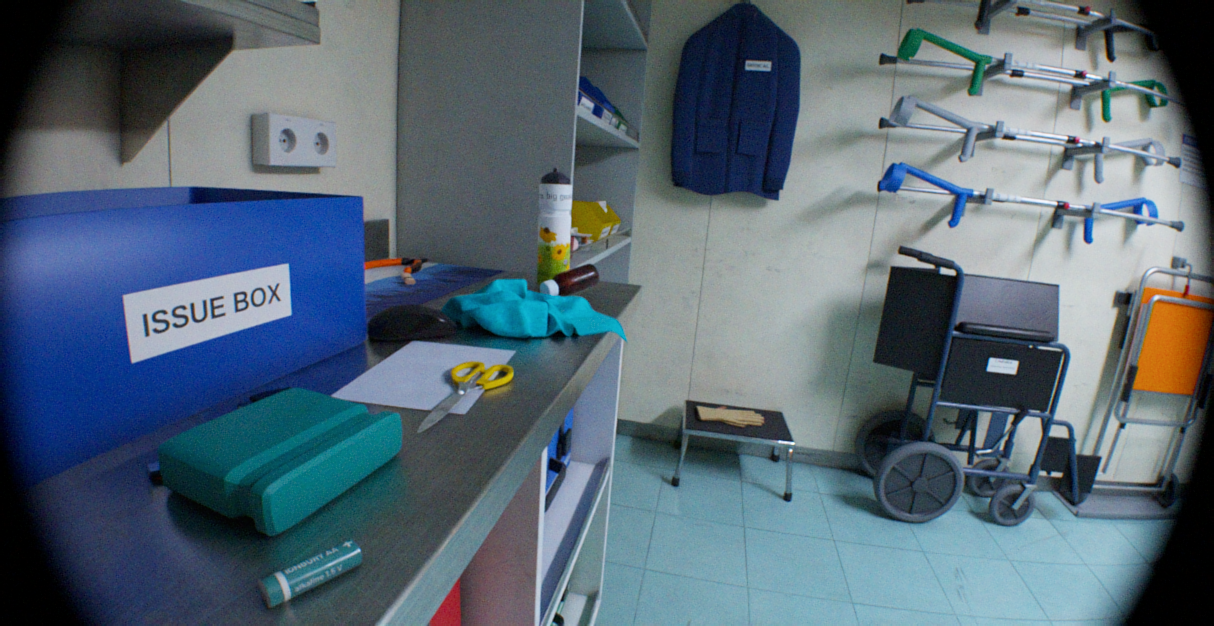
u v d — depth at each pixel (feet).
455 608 2.005
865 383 6.794
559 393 1.689
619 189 6.816
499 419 1.475
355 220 1.877
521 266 3.935
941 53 5.833
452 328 2.186
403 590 0.833
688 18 6.360
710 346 7.127
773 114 6.126
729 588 4.768
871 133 6.190
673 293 7.087
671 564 5.058
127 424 1.131
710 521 5.790
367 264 3.410
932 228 6.252
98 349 1.050
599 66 6.559
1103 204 5.533
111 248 1.059
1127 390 5.591
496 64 3.671
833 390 6.900
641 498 6.135
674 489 6.367
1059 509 6.105
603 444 3.805
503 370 1.823
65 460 0.977
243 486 0.911
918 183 6.186
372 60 3.528
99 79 1.804
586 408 3.776
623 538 5.405
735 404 7.217
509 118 3.730
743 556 5.225
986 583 4.821
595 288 3.379
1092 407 6.205
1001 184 5.974
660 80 6.579
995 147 5.908
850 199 6.394
